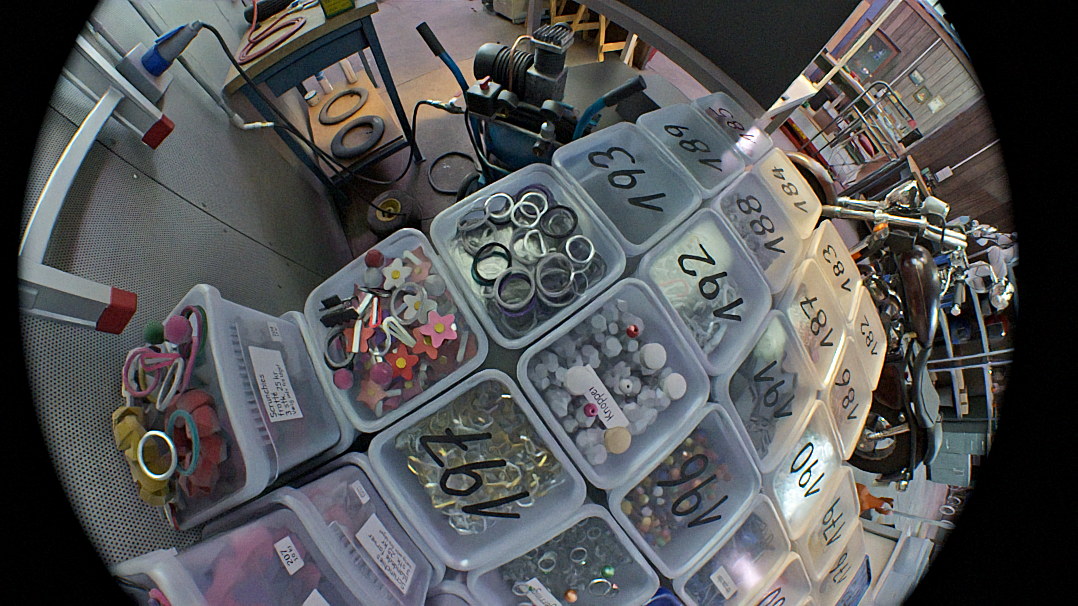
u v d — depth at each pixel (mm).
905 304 484
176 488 80
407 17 2067
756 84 407
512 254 296
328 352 251
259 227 507
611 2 586
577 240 313
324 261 834
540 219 313
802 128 1617
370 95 1297
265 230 531
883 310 599
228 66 471
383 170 1349
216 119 396
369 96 1294
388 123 1212
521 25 1975
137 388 81
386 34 1926
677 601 168
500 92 614
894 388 484
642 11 528
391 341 265
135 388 78
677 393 240
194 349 110
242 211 451
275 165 705
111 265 109
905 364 455
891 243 521
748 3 292
